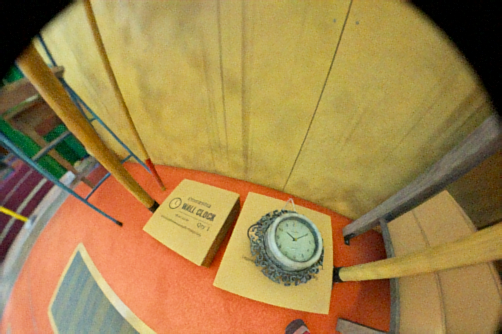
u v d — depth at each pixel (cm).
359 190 33.1
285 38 8.4
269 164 43.1
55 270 26.0
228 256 29.6
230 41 10.8
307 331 19.7
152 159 64.6
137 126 40.6
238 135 36.3
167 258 37.6
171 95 25.8
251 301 31.8
